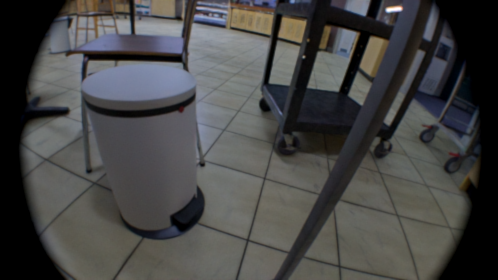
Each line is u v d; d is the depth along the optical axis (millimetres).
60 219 547
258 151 1037
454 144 1636
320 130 975
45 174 669
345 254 627
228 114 1337
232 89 1756
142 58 614
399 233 723
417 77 880
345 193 875
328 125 966
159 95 386
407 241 694
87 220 571
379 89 218
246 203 746
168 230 592
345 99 1388
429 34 2516
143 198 500
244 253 587
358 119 250
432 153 1376
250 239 628
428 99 3148
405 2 175
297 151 1096
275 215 721
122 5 7826
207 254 566
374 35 1202
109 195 666
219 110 1365
